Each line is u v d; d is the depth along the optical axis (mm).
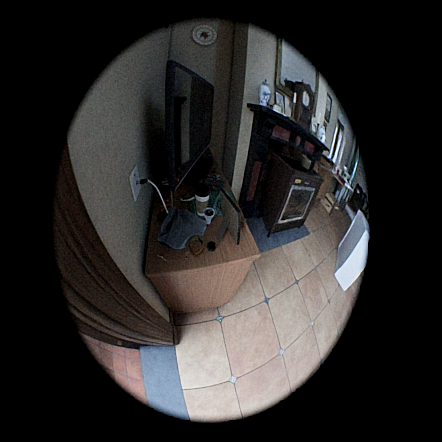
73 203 83
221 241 490
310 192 1114
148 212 554
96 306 107
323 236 1437
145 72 300
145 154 496
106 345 450
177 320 775
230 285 608
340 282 849
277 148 1288
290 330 694
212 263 427
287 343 624
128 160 315
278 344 637
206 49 691
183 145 521
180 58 714
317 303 794
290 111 905
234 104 1006
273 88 760
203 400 376
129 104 251
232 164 1273
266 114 753
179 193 669
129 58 143
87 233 116
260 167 1168
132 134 322
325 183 1616
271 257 1192
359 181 2306
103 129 153
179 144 480
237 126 1033
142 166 463
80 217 100
